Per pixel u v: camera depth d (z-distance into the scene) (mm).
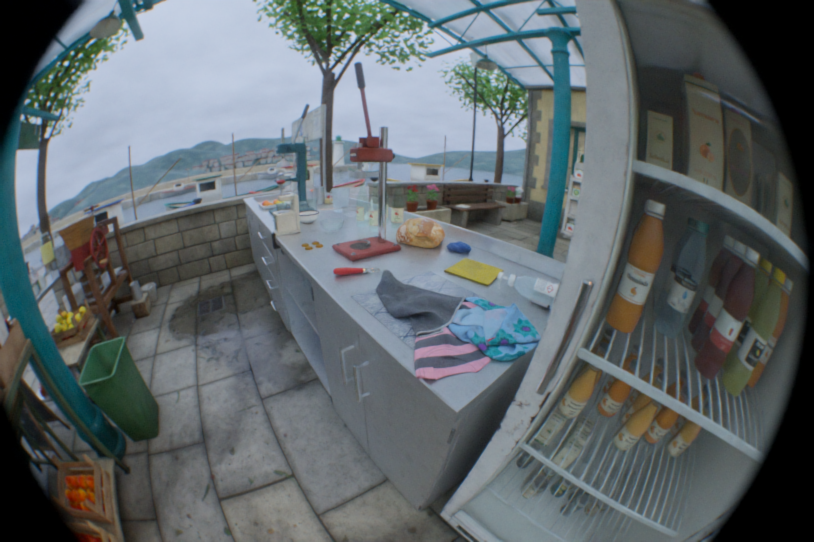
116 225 1484
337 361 825
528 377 295
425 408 445
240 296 2272
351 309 582
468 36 3374
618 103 135
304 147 1492
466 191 4906
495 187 5713
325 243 1014
